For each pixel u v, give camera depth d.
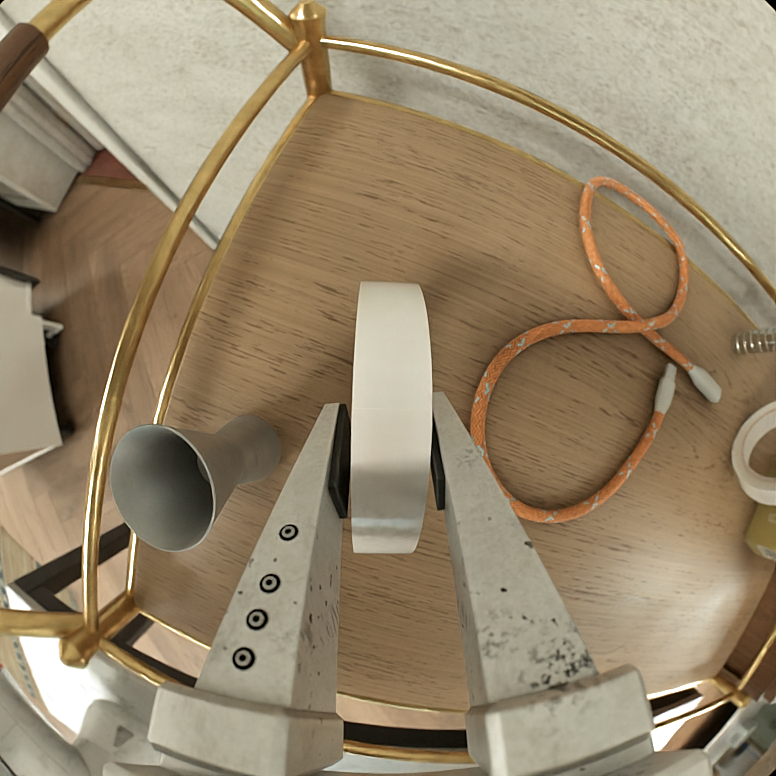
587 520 0.182
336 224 0.177
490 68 0.164
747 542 0.189
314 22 0.113
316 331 0.176
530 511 0.172
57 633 0.103
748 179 0.121
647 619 0.184
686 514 0.186
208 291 0.173
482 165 0.181
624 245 0.186
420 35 0.152
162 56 0.185
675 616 0.186
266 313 0.174
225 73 0.218
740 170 0.120
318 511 0.064
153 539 0.089
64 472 0.824
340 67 0.201
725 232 0.139
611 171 0.208
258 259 0.175
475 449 0.074
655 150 0.161
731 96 0.078
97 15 0.103
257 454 0.149
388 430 0.076
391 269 0.178
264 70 0.213
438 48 0.160
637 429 0.184
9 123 0.400
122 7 0.105
